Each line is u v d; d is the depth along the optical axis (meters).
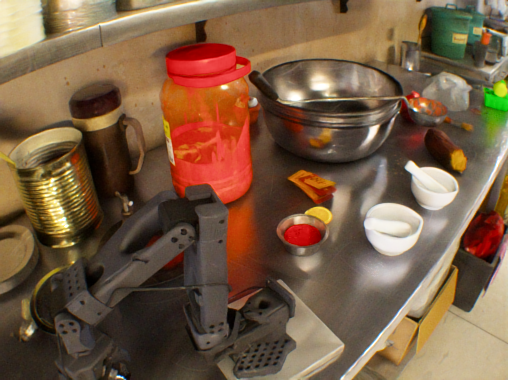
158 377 0.458
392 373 1.149
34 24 0.353
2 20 0.319
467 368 1.224
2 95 0.640
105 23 0.403
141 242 0.336
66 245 0.670
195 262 0.349
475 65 1.696
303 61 0.999
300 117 0.782
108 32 0.411
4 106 0.653
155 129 0.960
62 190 0.618
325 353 0.464
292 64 0.991
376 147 0.842
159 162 0.911
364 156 0.853
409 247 0.602
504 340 1.291
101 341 0.365
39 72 0.683
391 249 0.600
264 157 0.909
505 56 1.985
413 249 0.634
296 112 0.776
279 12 1.092
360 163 0.873
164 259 0.310
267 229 0.700
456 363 1.255
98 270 0.327
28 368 0.449
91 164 0.750
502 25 2.226
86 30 0.389
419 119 0.787
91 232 0.699
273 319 0.442
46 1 0.480
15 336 0.482
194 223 0.318
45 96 0.715
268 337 0.462
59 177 0.605
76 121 0.693
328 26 1.279
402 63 1.622
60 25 0.389
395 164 0.865
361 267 0.610
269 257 0.642
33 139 0.684
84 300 0.294
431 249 0.630
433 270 0.594
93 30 0.395
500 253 1.205
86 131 0.700
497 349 1.263
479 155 0.892
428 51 1.882
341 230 0.688
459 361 1.259
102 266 0.322
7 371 0.438
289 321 0.512
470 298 1.278
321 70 1.018
